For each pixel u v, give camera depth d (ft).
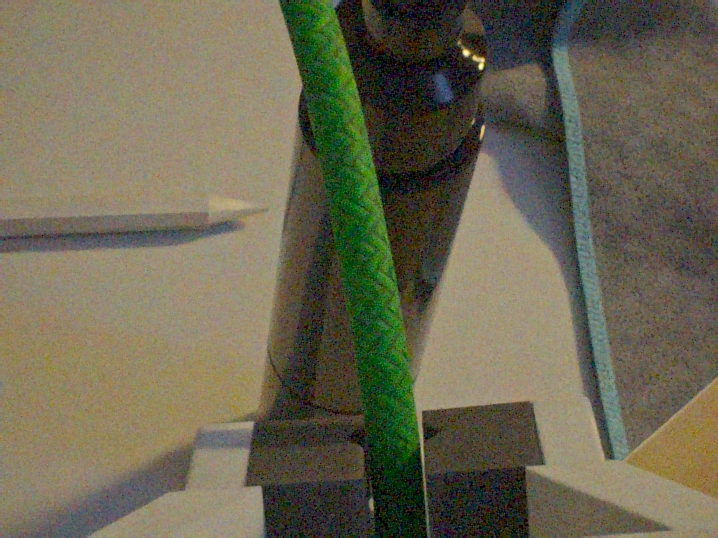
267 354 1.329
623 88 1.605
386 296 0.581
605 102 1.588
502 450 0.566
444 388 1.505
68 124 1.581
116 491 1.442
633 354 1.523
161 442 1.463
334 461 0.569
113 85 1.601
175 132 1.587
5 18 1.621
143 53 1.618
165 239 1.541
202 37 1.631
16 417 1.461
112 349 1.494
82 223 1.517
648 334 1.533
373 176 0.590
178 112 1.596
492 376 1.514
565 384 1.517
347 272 0.583
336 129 0.589
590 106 1.583
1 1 1.628
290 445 0.582
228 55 1.625
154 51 1.620
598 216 1.563
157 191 1.560
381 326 0.579
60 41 1.616
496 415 0.591
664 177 1.563
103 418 1.467
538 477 0.548
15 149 1.565
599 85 1.603
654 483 0.532
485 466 0.557
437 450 0.571
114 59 1.613
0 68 1.599
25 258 1.522
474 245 1.565
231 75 1.617
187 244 1.541
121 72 1.608
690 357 1.527
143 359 1.492
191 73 1.614
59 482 1.441
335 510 0.559
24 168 1.558
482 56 1.046
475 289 1.547
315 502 0.559
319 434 0.588
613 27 1.624
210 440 0.589
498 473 0.556
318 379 1.274
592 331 1.529
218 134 1.590
